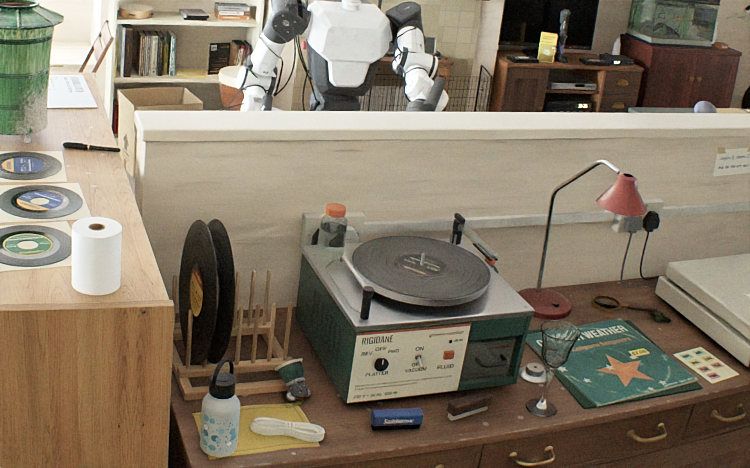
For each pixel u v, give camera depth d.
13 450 1.512
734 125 2.537
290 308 1.920
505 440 1.855
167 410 1.570
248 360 1.945
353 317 1.832
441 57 5.679
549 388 1.988
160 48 5.416
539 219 2.393
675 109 2.869
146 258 1.660
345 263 1.926
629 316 2.338
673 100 6.397
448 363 1.901
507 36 6.056
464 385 1.935
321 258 2.075
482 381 1.948
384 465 1.781
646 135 2.424
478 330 1.896
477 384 1.945
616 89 6.158
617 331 2.237
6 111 2.112
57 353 1.477
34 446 1.520
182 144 2.069
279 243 2.215
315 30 3.148
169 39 5.485
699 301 2.269
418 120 2.280
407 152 2.236
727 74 6.482
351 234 2.198
